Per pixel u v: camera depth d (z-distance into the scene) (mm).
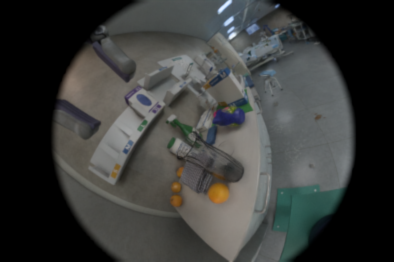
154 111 386
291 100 801
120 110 309
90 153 163
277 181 572
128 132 281
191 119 654
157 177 394
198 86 711
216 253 129
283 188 476
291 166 527
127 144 270
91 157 164
